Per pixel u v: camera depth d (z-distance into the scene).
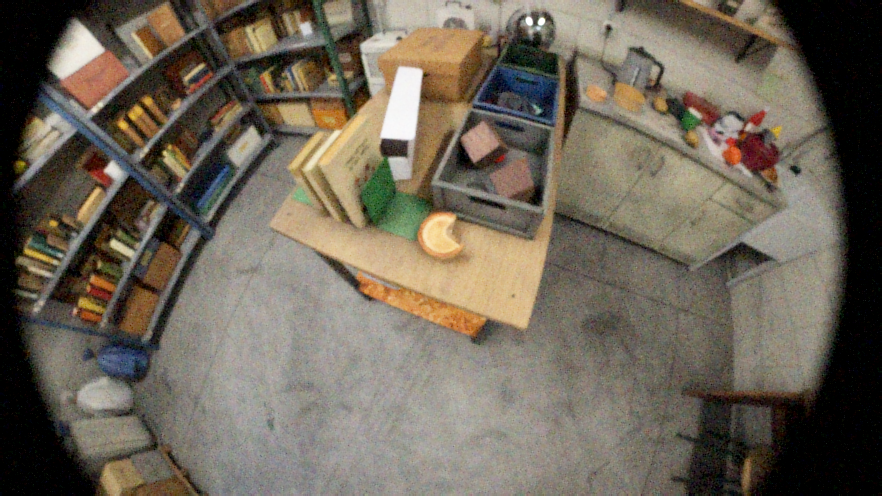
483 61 1.058
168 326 1.421
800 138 0.539
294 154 2.141
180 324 1.429
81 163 0.704
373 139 0.557
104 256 0.965
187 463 0.902
